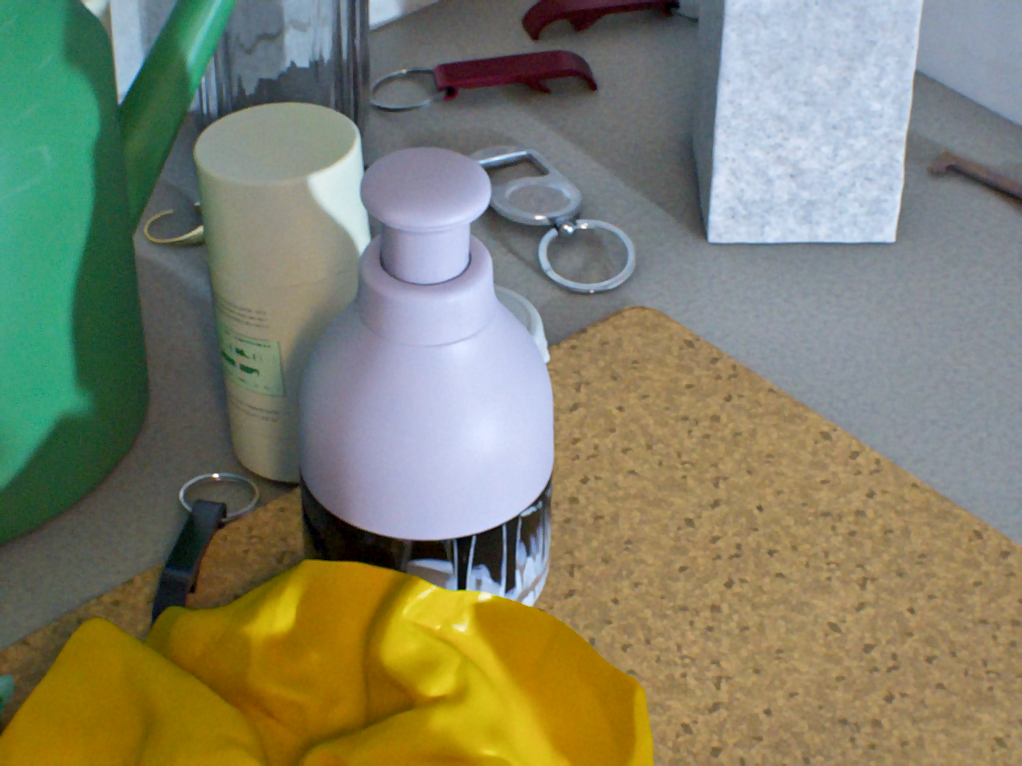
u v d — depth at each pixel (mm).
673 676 760
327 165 769
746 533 808
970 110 1003
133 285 822
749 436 844
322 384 720
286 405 806
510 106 1000
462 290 699
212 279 798
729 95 895
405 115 994
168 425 851
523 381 720
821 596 787
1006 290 914
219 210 775
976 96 1016
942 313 903
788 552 802
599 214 946
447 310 699
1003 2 984
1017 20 983
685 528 810
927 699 754
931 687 758
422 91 1007
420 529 722
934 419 859
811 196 921
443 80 997
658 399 858
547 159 973
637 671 762
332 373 718
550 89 1007
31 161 740
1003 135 990
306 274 781
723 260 925
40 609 784
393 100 1002
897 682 760
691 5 1060
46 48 748
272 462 821
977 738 743
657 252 928
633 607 782
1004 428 856
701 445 841
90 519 815
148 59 851
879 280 917
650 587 789
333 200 773
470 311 704
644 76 1018
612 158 974
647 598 785
